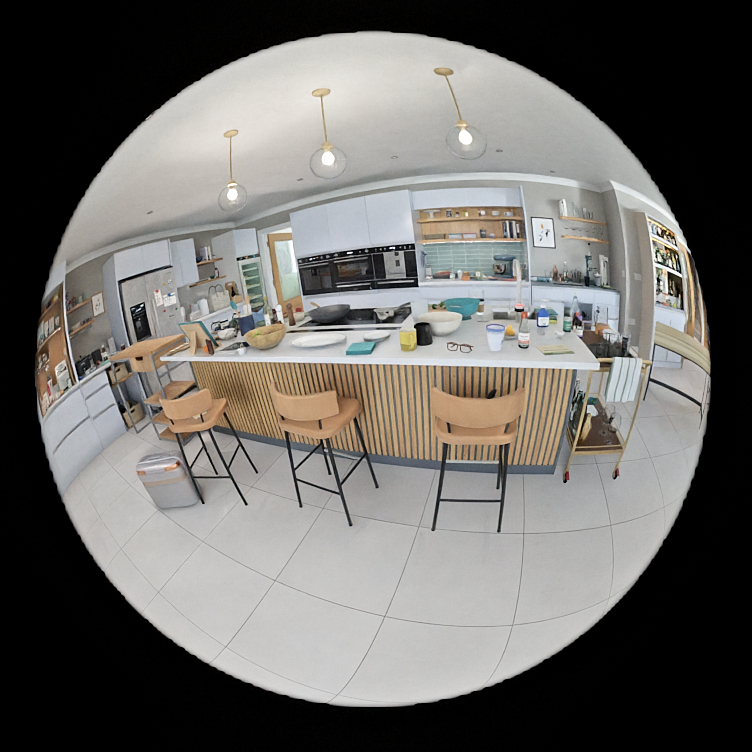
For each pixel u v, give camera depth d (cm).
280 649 79.6
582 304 361.8
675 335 156.9
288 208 460.2
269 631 90.1
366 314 230.5
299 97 109.6
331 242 403.2
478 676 52.2
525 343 129.6
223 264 471.4
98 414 234.7
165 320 325.5
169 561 121.5
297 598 112.4
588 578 85.0
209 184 228.9
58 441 148.5
